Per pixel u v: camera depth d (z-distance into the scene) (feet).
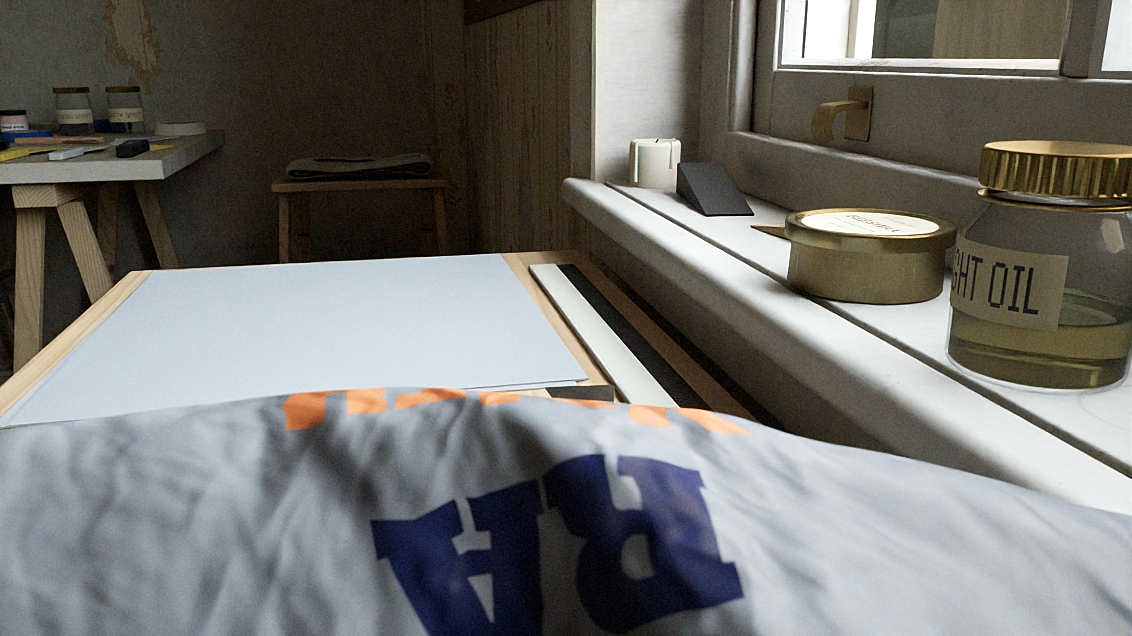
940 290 1.562
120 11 7.046
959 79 1.798
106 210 7.026
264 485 0.593
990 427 1.019
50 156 5.114
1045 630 0.517
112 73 7.157
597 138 2.996
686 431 0.638
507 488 0.586
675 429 0.639
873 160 2.014
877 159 2.028
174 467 0.607
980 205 1.645
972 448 0.988
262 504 0.583
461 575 0.560
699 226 2.219
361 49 7.475
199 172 7.495
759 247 1.974
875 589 0.514
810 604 0.491
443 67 7.645
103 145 6.020
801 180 2.341
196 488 0.594
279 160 7.594
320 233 7.831
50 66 7.057
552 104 3.849
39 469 0.613
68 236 5.434
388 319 2.196
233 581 0.553
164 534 0.572
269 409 0.655
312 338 2.052
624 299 2.393
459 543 0.572
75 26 7.013
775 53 2.624
